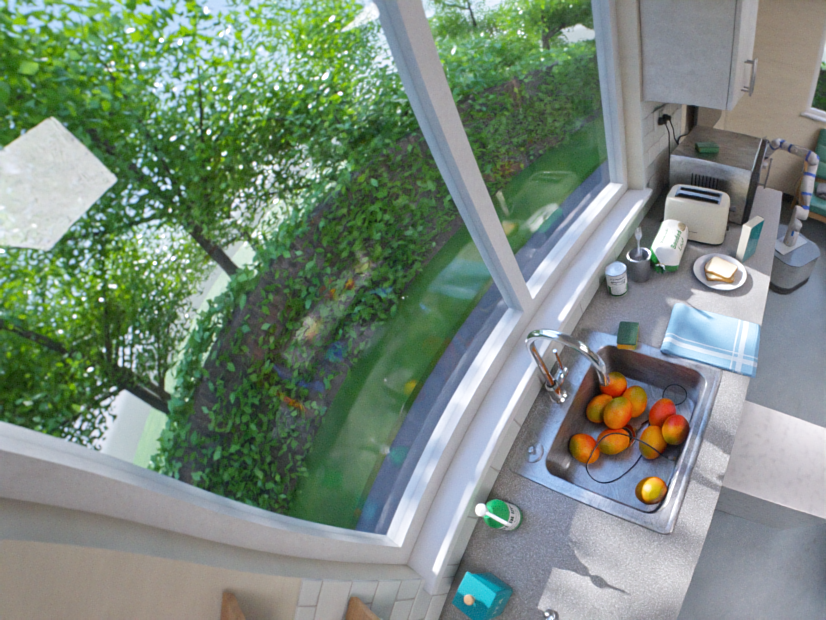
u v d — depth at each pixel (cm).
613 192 111.9
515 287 79.3
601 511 83.4
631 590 75.0
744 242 108.5
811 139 210.9
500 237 65.9
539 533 81.4
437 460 70.6
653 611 72.6
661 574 76.3
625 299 111.8
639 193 118.8
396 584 53.2
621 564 77.7
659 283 114.4
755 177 103.8
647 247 123.3
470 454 76.1
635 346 100.8
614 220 110.8
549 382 86.9
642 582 75.7
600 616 72.5
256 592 20.0
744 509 140.4
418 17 16.5
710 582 153.6
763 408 125.9
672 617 71.8
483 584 65.5
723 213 107.5
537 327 90.9
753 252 119.1
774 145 171.9
